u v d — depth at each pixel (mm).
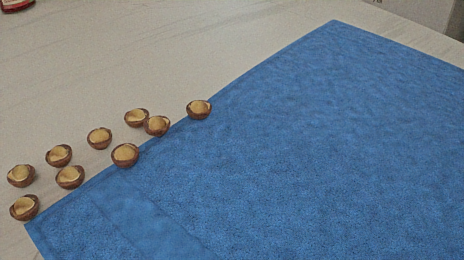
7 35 519
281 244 243
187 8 585
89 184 282
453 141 328
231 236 248
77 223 252
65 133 337
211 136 331
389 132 337
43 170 299
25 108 369
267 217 261
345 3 625
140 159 306
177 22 539
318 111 362
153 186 283
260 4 603
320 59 447
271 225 256
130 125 334
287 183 287
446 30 1561
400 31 539
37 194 278
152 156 309
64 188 273
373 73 424
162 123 321
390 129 341
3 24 555
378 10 607
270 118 353
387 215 261
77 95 388
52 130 341
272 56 450
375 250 238
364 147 321
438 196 274
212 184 285
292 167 301
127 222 255
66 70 430
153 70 428
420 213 262
